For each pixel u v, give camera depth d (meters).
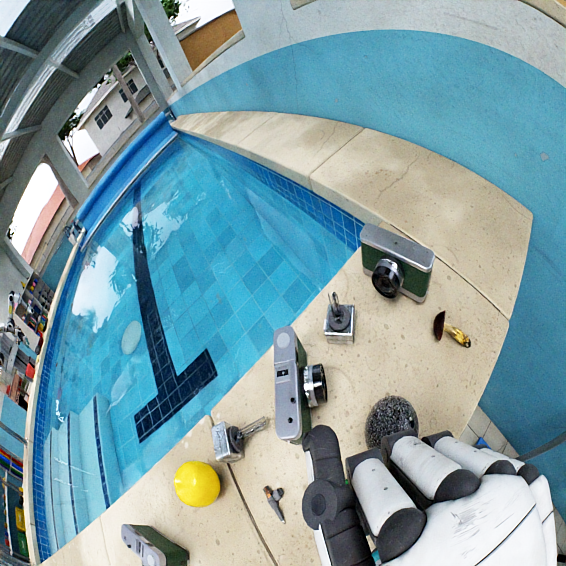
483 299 0.252
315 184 0.568
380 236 0.297
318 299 0.375
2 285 2.070
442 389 0.231
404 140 0.507
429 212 0.368
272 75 0.823
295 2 0.463
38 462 0.646
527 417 0.424
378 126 0.569
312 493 0.099
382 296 0.331
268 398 0.323
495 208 0.304
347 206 0.498
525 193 0.258
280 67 0.747
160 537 0.233
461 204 0.344
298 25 0.530
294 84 0.757
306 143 0.677
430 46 0.286
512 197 0.297
